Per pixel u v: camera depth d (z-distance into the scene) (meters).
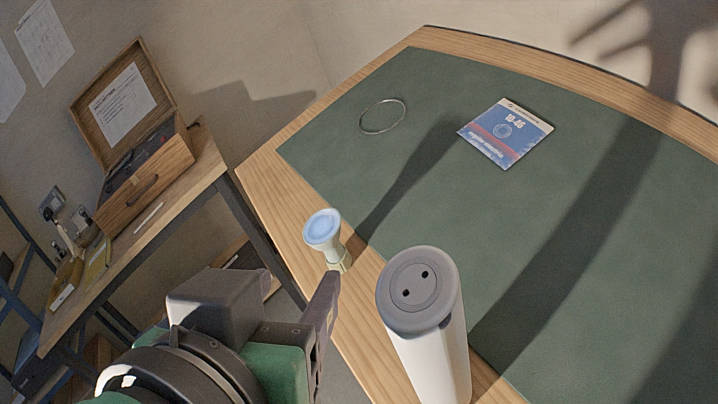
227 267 1.546
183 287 0.125
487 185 0.397
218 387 0.094
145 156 1.026
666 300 0.205
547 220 0.328
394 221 0.424
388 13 0.952
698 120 0.285
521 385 0.240
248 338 0.129
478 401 0.253
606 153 0.340
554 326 0.257
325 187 0.526
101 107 1.116
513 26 0.596
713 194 0.219
